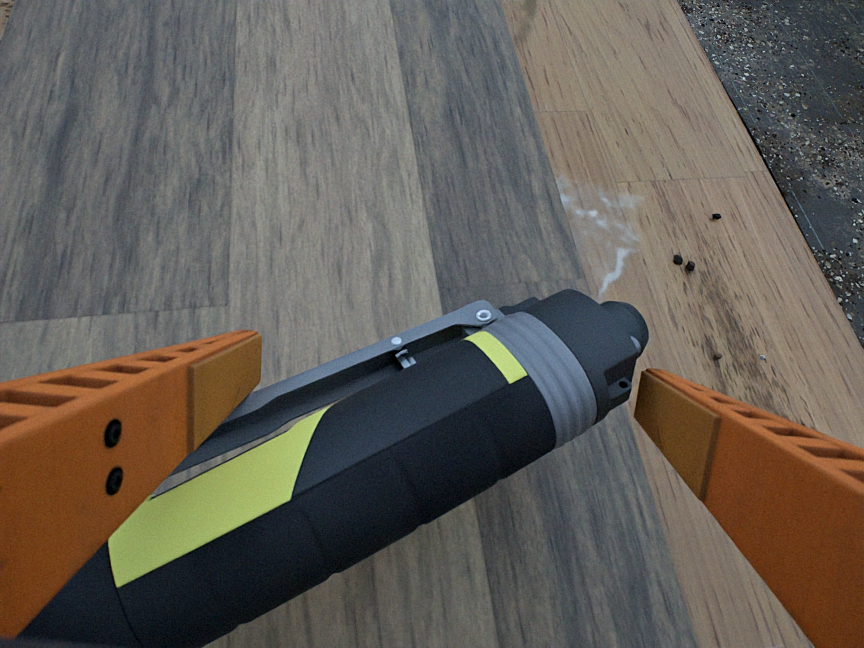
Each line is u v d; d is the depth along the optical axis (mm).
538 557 155
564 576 154
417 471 97
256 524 91
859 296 1357
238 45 239
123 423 72
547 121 241
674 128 247
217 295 183
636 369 190
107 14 240
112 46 231
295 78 233
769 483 76
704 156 241
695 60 271
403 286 191
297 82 232
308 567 92
